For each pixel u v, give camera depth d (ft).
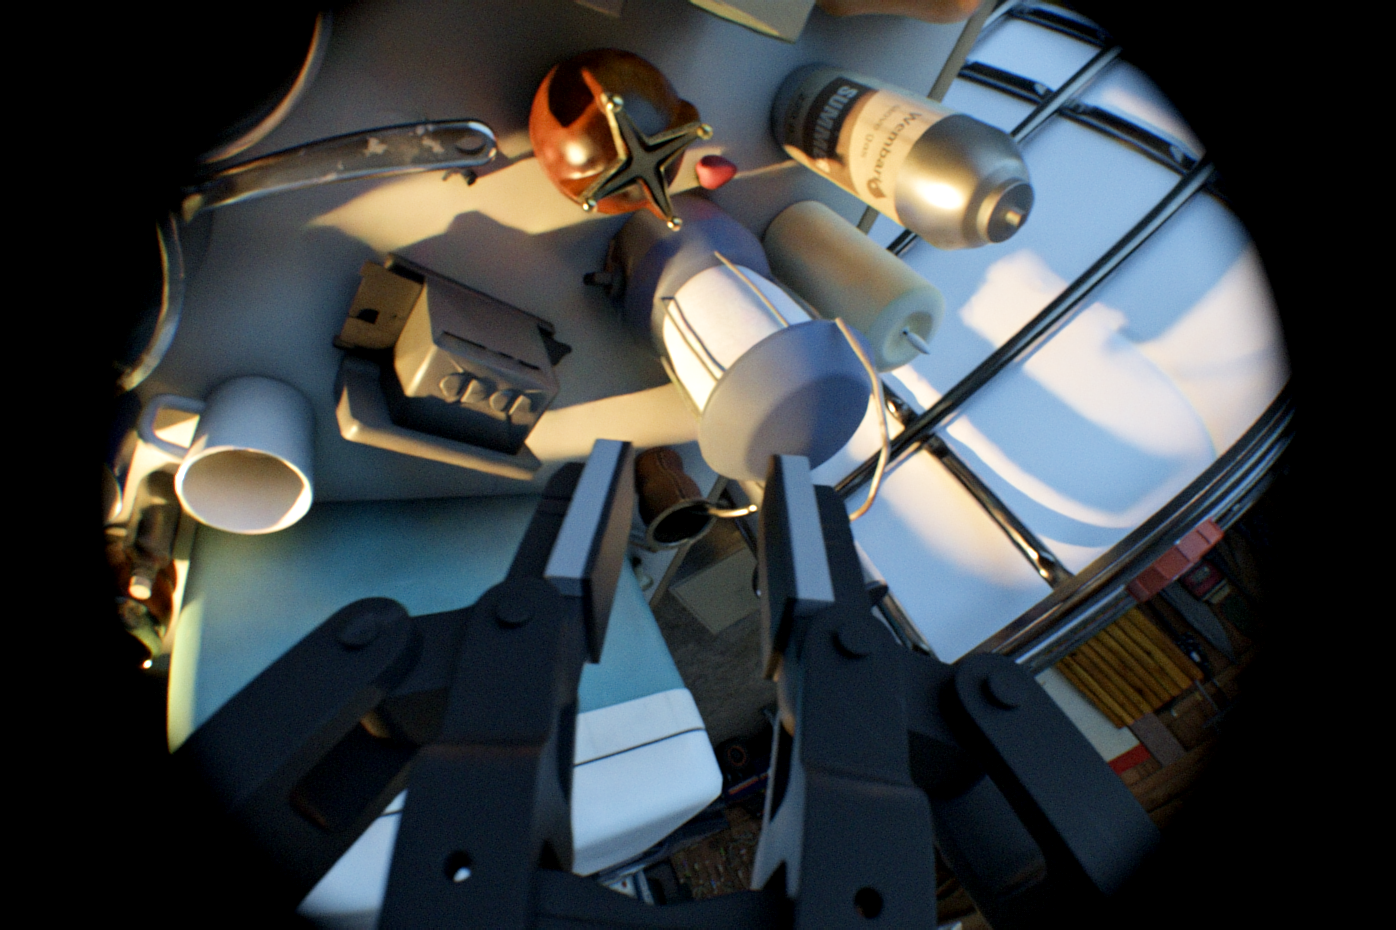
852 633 0.213
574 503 0.274
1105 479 1.557
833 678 0.201
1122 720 13.521
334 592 1.220
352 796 0.203
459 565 1.422
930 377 1.936
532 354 1.121
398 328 1.081
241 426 0.957
